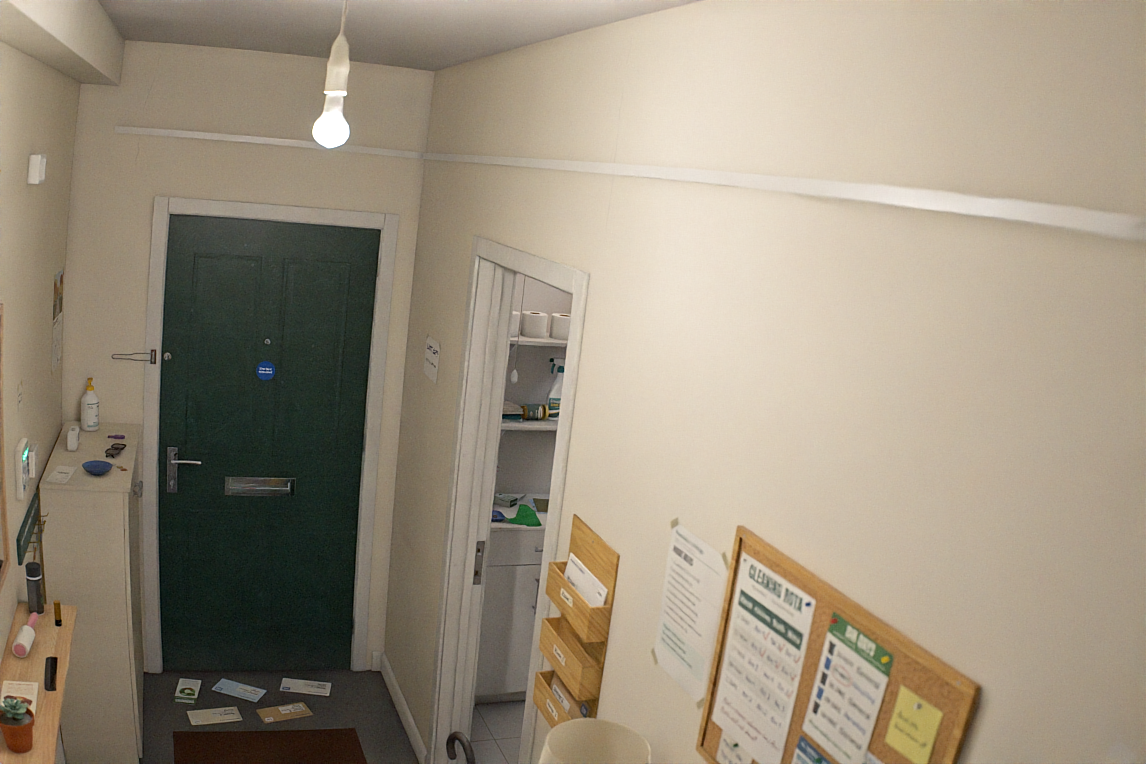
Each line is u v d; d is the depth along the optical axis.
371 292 3.974
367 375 4.031
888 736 1.229
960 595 1.151
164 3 2.463
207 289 3.717
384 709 3.951
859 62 1.396
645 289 2.035
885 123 1.339
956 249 1.200
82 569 2.977
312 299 3.885
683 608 1.808
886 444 1.312
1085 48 0.988
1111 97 0.956
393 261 3.968
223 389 3.812
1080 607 0.966
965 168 1.186
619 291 2.153
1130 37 0.922
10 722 1.770
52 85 2.707
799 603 1.458
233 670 4.034
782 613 1.497
